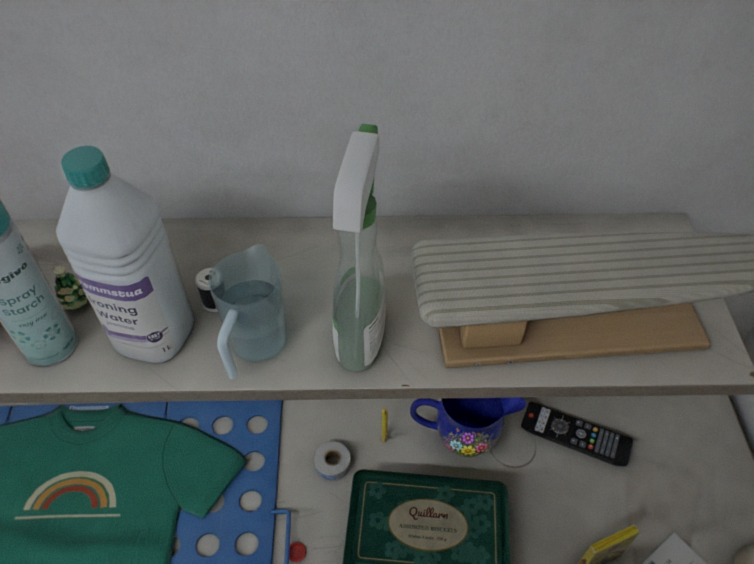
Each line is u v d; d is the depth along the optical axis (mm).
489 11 675
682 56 715
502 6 671
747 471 1043
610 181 846
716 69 727
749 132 791
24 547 952
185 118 768
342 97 749
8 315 668
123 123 772
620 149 808
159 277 666
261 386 721
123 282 633
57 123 771
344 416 1107
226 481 1025
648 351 740
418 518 936
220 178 836
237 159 814
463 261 692
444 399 1053
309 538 980
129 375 730
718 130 789
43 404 1123
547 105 760
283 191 853
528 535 982
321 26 685
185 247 851
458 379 725
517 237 715
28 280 654
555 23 685
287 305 791
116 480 1028
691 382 722
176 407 1113
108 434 1078
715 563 955
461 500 952
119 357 745
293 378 727
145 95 744
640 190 858
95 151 581
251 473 1039
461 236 861
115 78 728
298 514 1003
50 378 728
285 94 745
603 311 671
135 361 742
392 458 1059
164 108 757
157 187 846
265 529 984
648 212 888
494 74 729
